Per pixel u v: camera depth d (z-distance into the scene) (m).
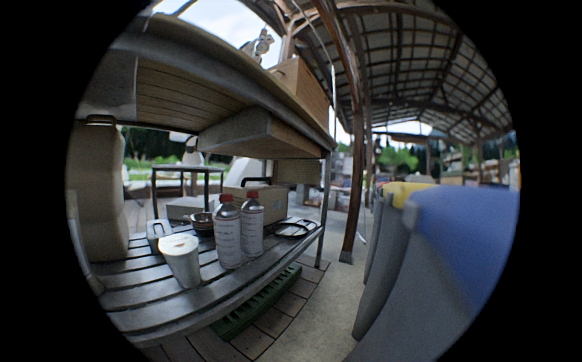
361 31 1.171
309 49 1.463
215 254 0.332
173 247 0.174
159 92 0.159
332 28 0.209
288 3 0.742
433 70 1.320
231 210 0.290
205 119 0.365
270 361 0.156
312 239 0.544
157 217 0.550
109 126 0.092
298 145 0.448
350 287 0.533
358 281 0.571
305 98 0.413
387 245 0.267
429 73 1.577
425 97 2.625
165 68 0.104
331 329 0.296
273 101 0.256
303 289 0.532
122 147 0.185
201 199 0.897
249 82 0.193
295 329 0.306
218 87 0.207
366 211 2.201
